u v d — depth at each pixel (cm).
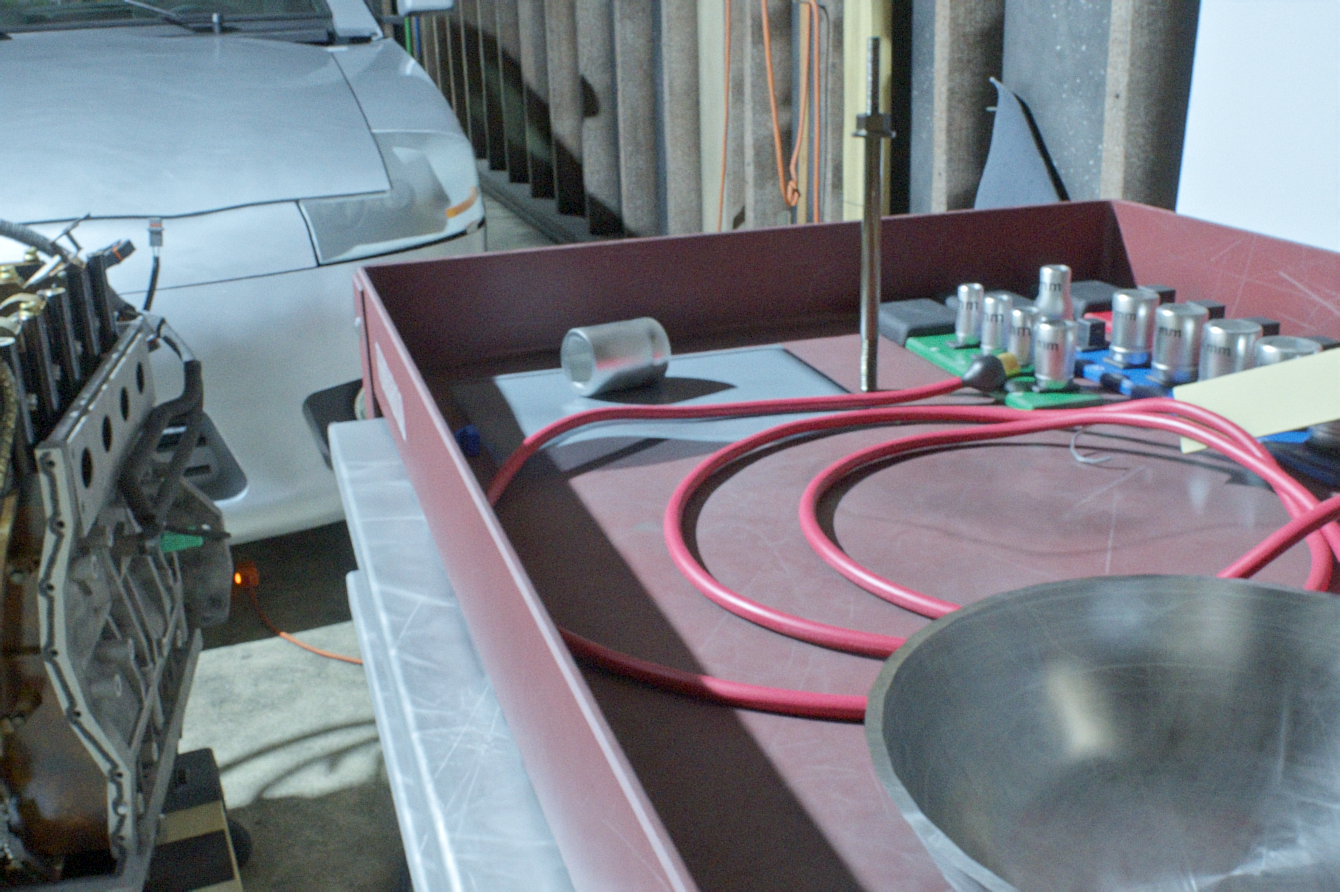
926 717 26.0
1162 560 39.3
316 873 156.0
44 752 115.4
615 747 21.5
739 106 272.7
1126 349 55.9
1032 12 180.8
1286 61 133.4
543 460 49.4
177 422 198.3
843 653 34.6
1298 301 58.8
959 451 48.8
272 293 195.0
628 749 30.6
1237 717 27.8
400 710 35.4
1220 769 27.1
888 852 26.6
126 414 132.9
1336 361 44.8
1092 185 173.4
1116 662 28.7
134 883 114.7
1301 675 27.7
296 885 153.9
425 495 43.3
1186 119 153.9
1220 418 44.4
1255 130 138.6
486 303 62.2
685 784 29.2
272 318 195.3
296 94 243.5
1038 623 28.5
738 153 275.8
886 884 25.7
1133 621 28.8
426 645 37.9
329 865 157.4
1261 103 137.4
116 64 253.8
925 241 68.2
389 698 49.1
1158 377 53.7
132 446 143.3
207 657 208.3
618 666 33.6
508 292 62.4
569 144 428.0
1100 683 28.5
